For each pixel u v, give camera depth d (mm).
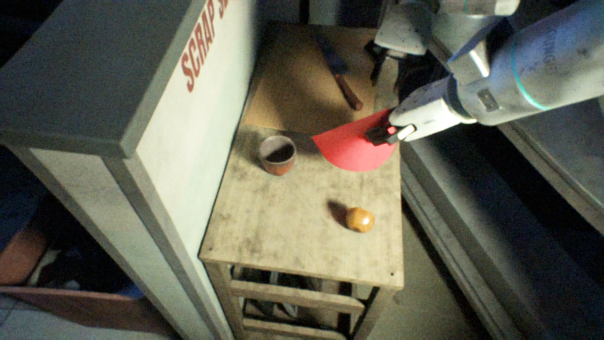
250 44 983
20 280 1111
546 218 1651
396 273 719
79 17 503
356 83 1015
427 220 1479
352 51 1091
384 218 786
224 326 1081
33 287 1100
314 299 865
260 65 1061
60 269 1115
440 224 1458
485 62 469
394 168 860
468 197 1409
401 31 781
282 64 1058
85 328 1385
